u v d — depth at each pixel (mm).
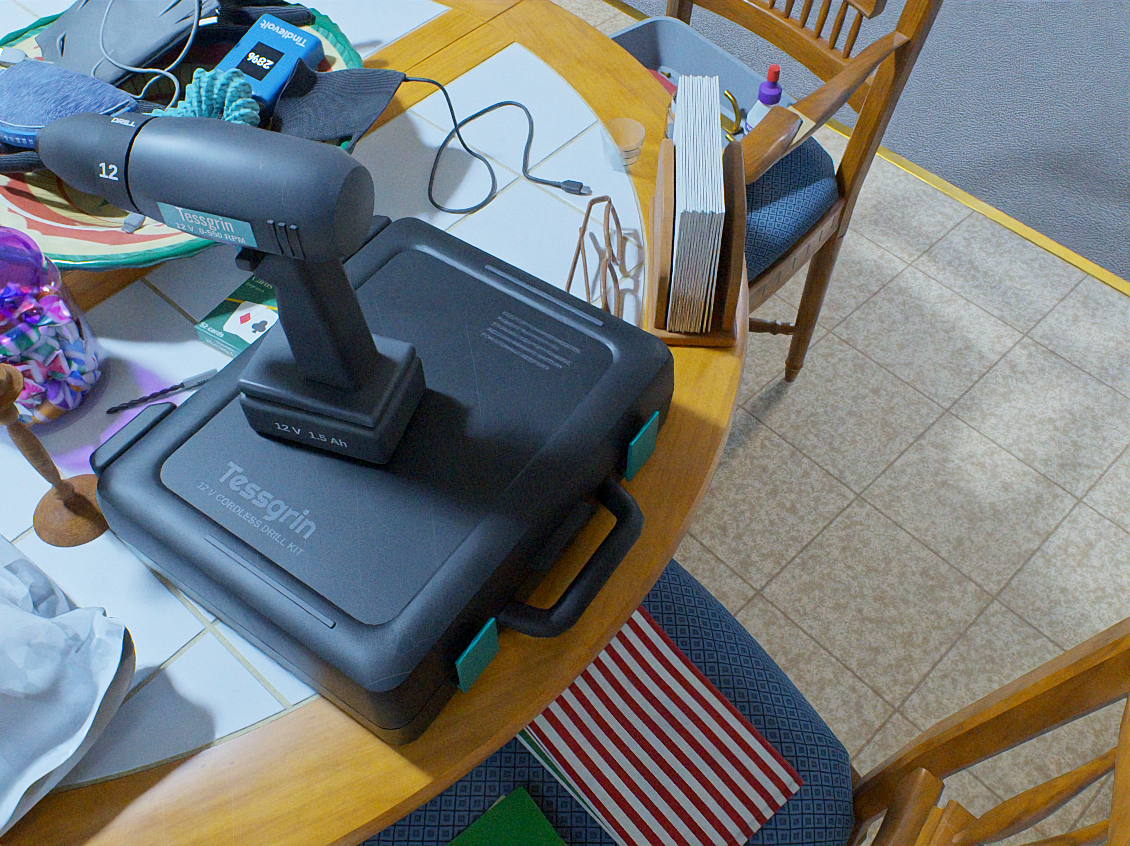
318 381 588
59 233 766
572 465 609
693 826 802
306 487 600
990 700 669
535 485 597
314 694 611
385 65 1005
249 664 623
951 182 2047
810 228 1322
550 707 848
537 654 625
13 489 701
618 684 869
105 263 734
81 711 566
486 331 675
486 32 1040
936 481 1606
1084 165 2077
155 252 740
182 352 777
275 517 587
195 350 778
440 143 930
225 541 574
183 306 806
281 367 595
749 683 896
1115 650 539
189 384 750
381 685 526
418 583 561
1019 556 1524
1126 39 2353
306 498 595
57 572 661
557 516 608
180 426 624
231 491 598
